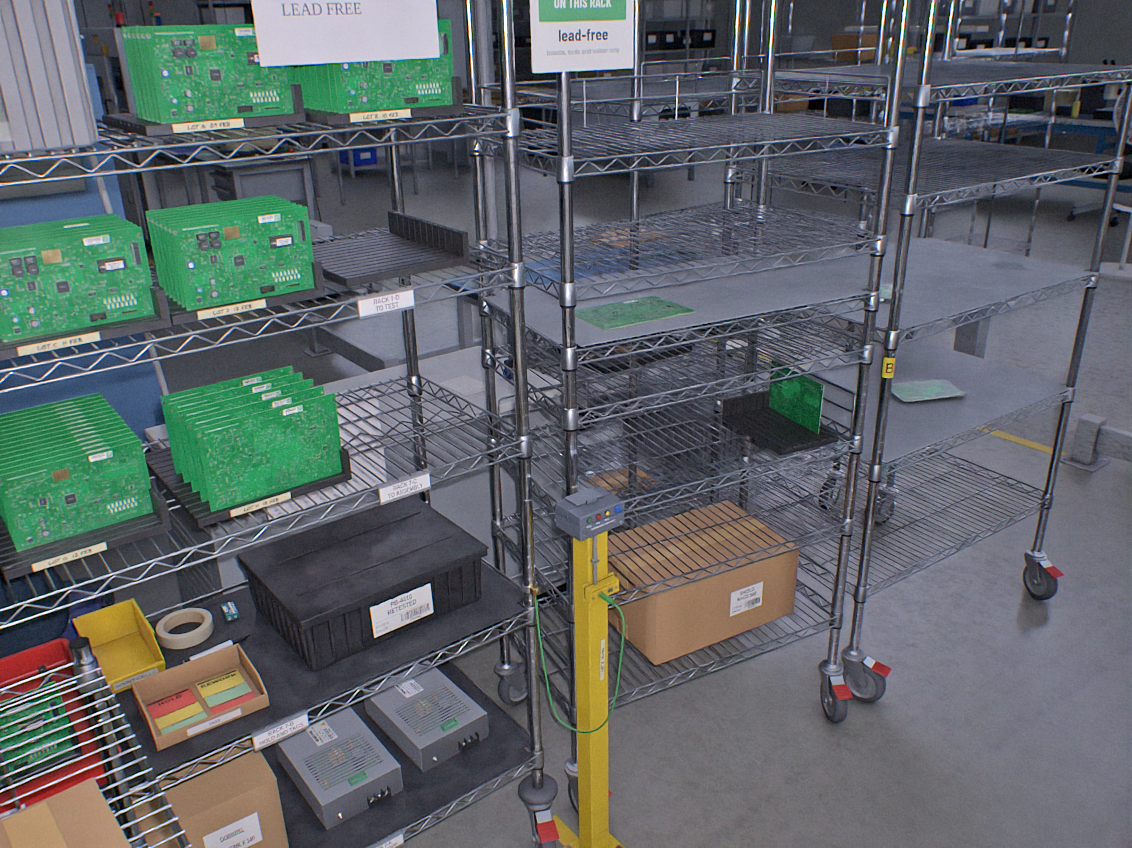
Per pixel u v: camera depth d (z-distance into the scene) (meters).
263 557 1.900
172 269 1.395
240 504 1.537
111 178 3.684
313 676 1.752
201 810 1.727
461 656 2.878
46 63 1.156
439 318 6.066
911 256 2.901
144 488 1.499
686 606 2.294
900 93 1.978
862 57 8.769
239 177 6.236
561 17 1.585
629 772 2.427
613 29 1.634
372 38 1.373
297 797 1.990
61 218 3.621
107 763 1.396
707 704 2.658
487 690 2.732
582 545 1.849
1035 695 2.666
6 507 1.384
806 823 2.265
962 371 2.977
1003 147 2.784
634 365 2.790
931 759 2.449
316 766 2.053
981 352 4.787
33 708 1.499
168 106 1.330
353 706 2.249
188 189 6.883
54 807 1.082
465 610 1.936
